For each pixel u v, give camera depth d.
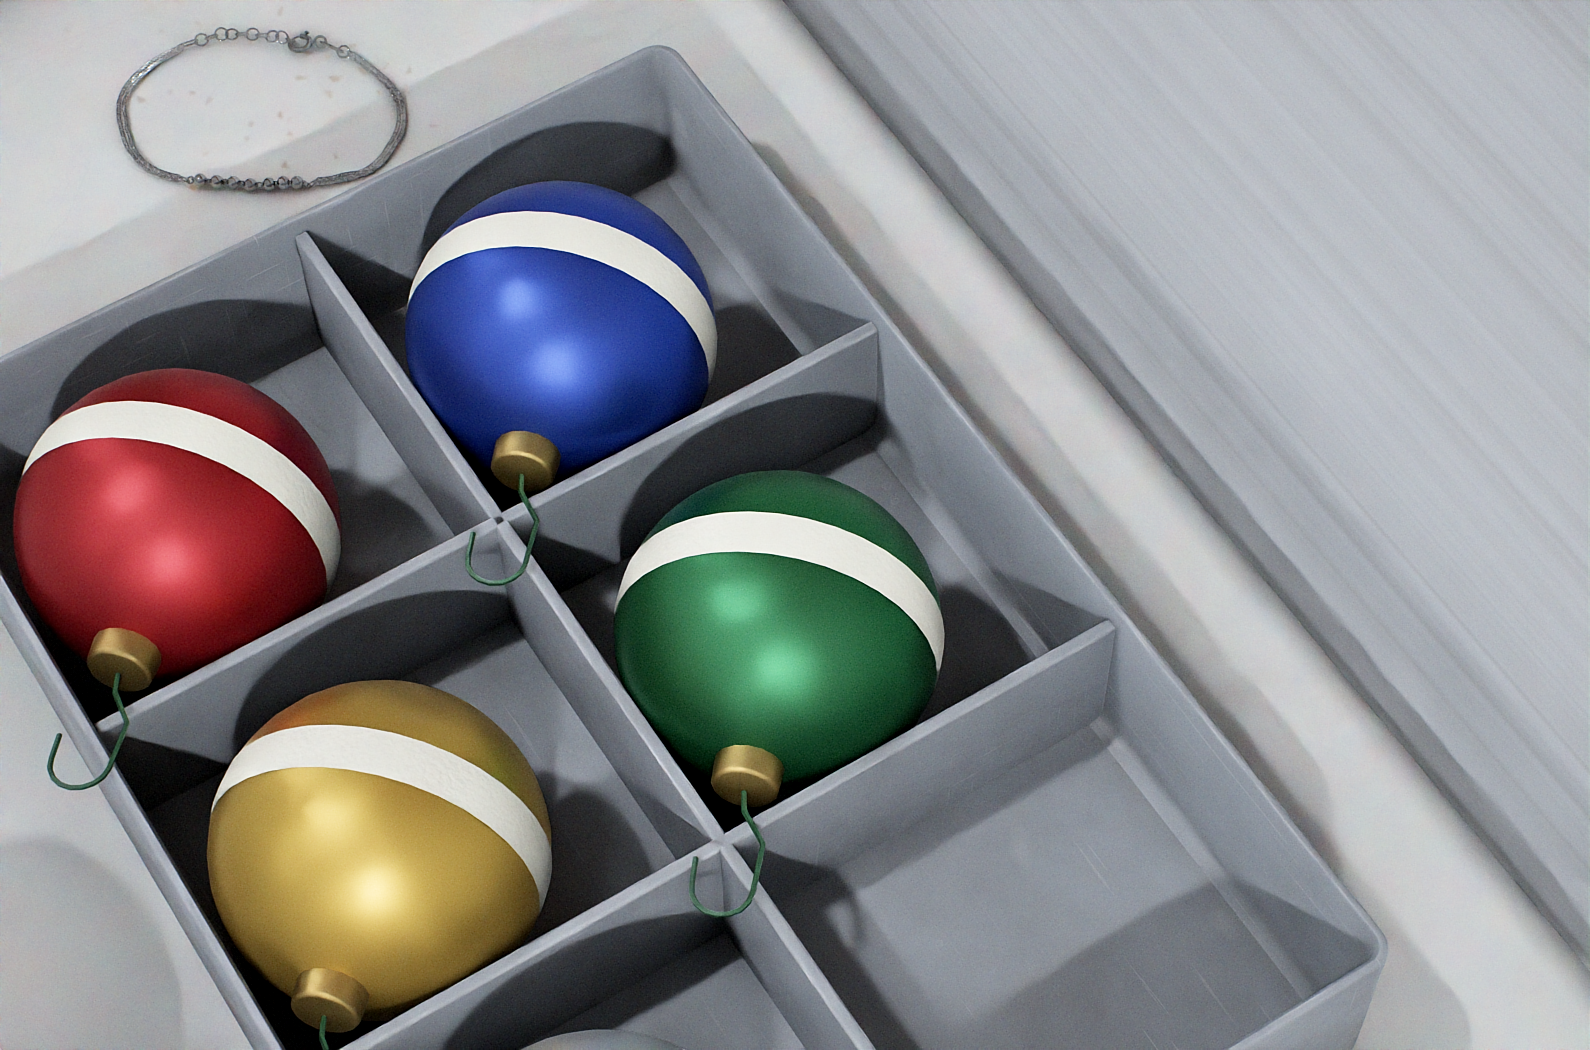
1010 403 0.720
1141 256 0.736
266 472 0.638
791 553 0.617
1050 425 0.717
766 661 0.614
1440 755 0.724
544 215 0.660
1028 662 0.681
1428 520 0.674
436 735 0.603
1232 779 0.627
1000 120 0.769
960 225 0.749
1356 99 0.616
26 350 0.675
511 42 0.776
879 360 0.690
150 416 0.635
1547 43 0.550
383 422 0.708
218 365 0.715
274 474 0.639
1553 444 0.613
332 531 0.654
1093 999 0.641
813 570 0.616
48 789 0.672
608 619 0.688
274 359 0.722
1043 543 0.656
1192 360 0.739
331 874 0.590
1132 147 0.712
